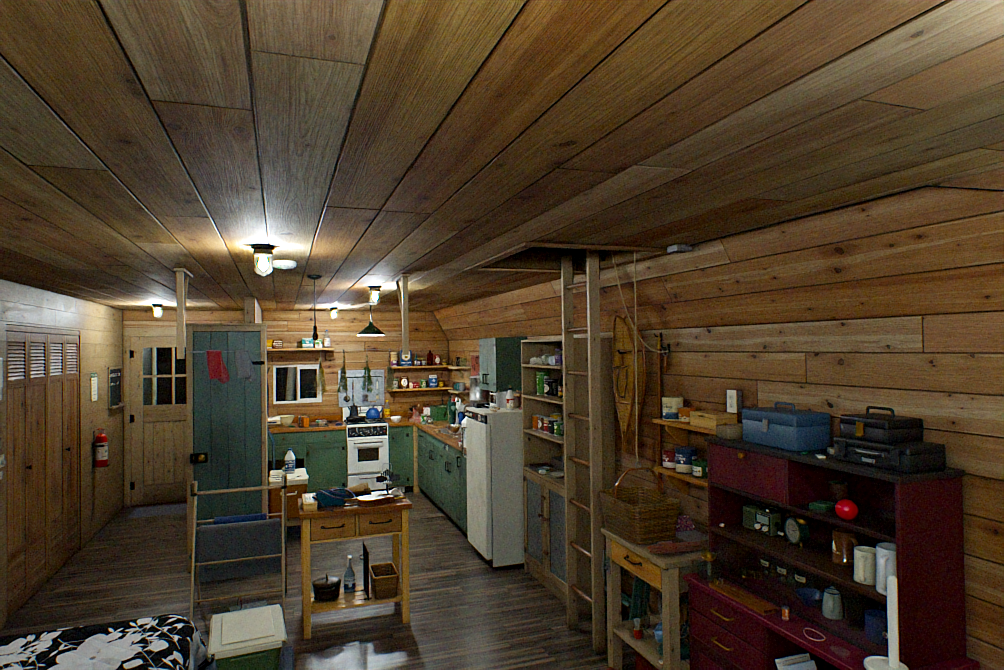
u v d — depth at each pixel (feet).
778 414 8.764
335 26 3.244
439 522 21.914
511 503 17.309
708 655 9.338
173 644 8.935
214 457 17.539
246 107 4.315
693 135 5.026
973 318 7.062
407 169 5.876
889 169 6.103
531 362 16.699
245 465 17.797
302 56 3.584
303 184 6.343
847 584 7.492
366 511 13.635
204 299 20.356
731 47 3.539
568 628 13.559
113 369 23.229
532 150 5.344
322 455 25.230
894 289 7.772
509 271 13.538
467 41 3.432
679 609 10.655
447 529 21.058
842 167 6.019
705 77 3.942
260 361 17.974
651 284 12.330
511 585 16.045
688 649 10.637
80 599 15.531
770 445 8.921
